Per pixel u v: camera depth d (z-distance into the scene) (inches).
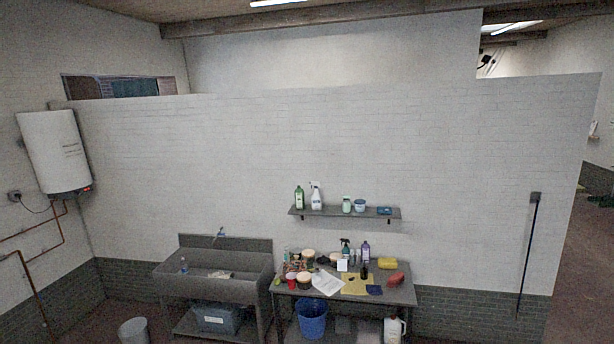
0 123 105.11
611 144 219.95
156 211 125.15
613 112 218.38
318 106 97.55
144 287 140.48
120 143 118.60
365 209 102.12
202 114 107.22
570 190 89.19
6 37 106.63
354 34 181.35
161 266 115.42
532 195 91.65
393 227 104.76
